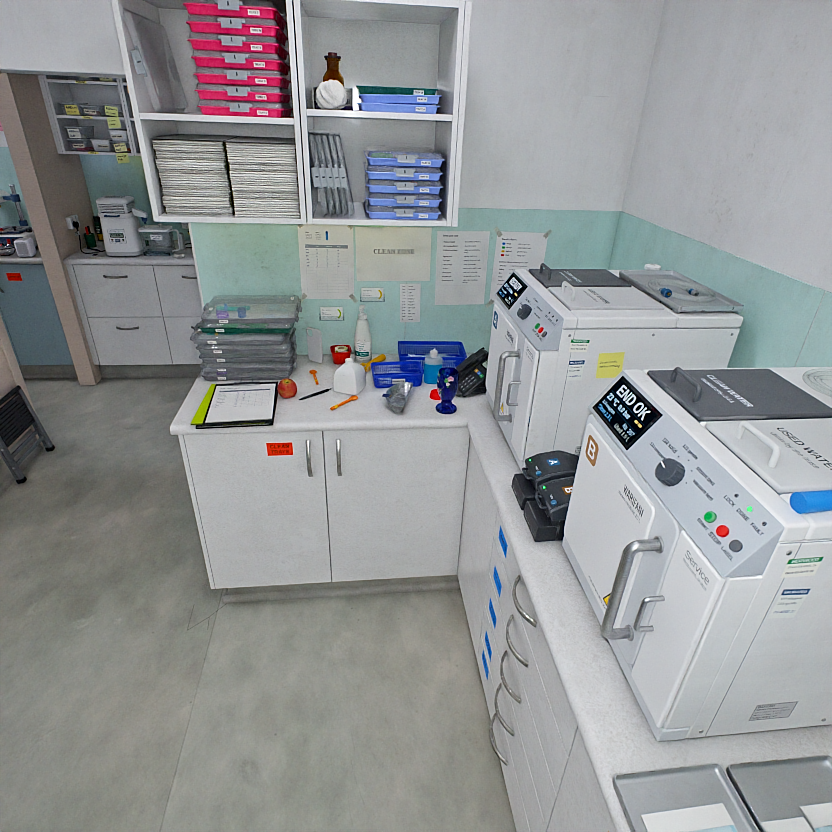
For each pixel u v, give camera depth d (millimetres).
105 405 3702
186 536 2622
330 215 1793
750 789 873
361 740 1809
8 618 2178
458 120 1633
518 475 1531
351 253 2154
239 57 1504
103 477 3004
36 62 1756
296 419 1861
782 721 930
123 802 1625
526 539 1379
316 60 1828
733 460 822
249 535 2067
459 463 2011
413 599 2336
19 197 3765
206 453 1872
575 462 1483
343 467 1963
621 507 996
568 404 1498
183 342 3932
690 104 1736
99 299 3720
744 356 1515
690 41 1728
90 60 1769
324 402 1975
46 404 3685
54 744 1763
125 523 2687
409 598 2340
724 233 1592
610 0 1846
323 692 1952
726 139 1574
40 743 1764
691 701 868
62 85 3513
